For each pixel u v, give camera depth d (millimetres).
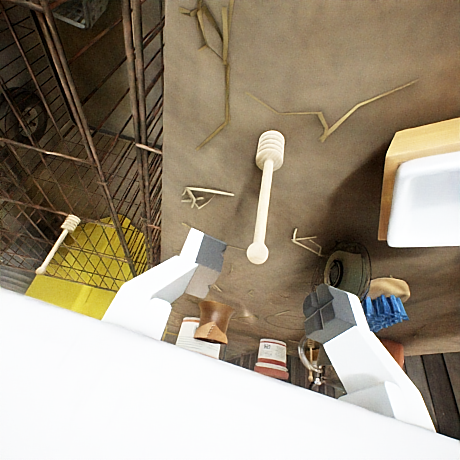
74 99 234
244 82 162
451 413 1650
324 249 309
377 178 205
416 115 159
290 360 3924
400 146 150
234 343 5655
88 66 935
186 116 190
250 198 255
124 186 1538
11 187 1042
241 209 273
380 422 55
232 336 902
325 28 131
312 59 144
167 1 134
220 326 567
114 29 816
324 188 225
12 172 1020
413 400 72
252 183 237
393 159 148
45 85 1052
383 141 178
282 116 176
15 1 173
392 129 169
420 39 128
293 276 390
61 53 200
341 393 2702
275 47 142
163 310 61
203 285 84
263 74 155
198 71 161
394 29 126
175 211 301
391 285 327
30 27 872
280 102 168
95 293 1550
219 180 242
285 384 53
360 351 84
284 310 541
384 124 167
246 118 182
